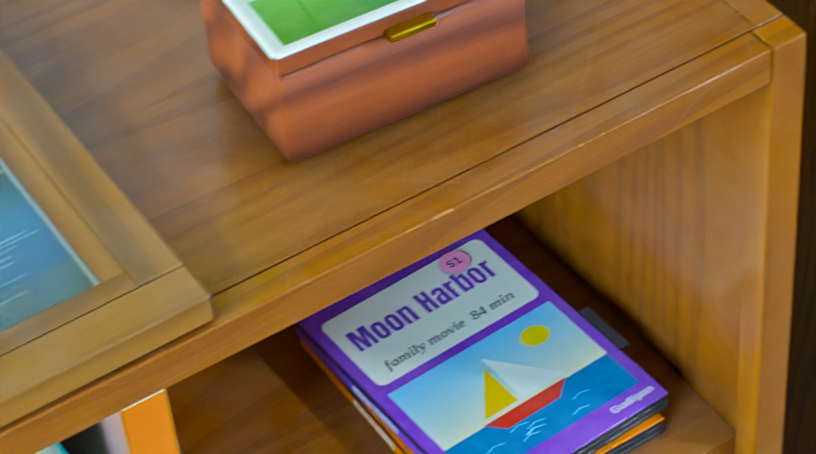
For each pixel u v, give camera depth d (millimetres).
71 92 1132
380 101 1075
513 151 1076
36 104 1095
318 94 1053
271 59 1028
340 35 1036
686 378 1367
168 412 1114
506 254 1422
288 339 1418
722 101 1118
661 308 1356
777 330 1260
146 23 1168
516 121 1091
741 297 1264
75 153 1068
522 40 1098
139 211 1065
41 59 1153
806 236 1553
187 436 1366
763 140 1163
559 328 1373
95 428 1158
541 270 1446
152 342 992
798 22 1448
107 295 1000
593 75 1112
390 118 1085
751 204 1202
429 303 1397
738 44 1121
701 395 1359
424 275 1414
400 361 1363
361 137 1091
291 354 1409
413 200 1057
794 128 1163
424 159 1077
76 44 1160
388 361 1364
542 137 1082
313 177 1073
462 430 1320
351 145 1088
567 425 1317
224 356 1021
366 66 1058
